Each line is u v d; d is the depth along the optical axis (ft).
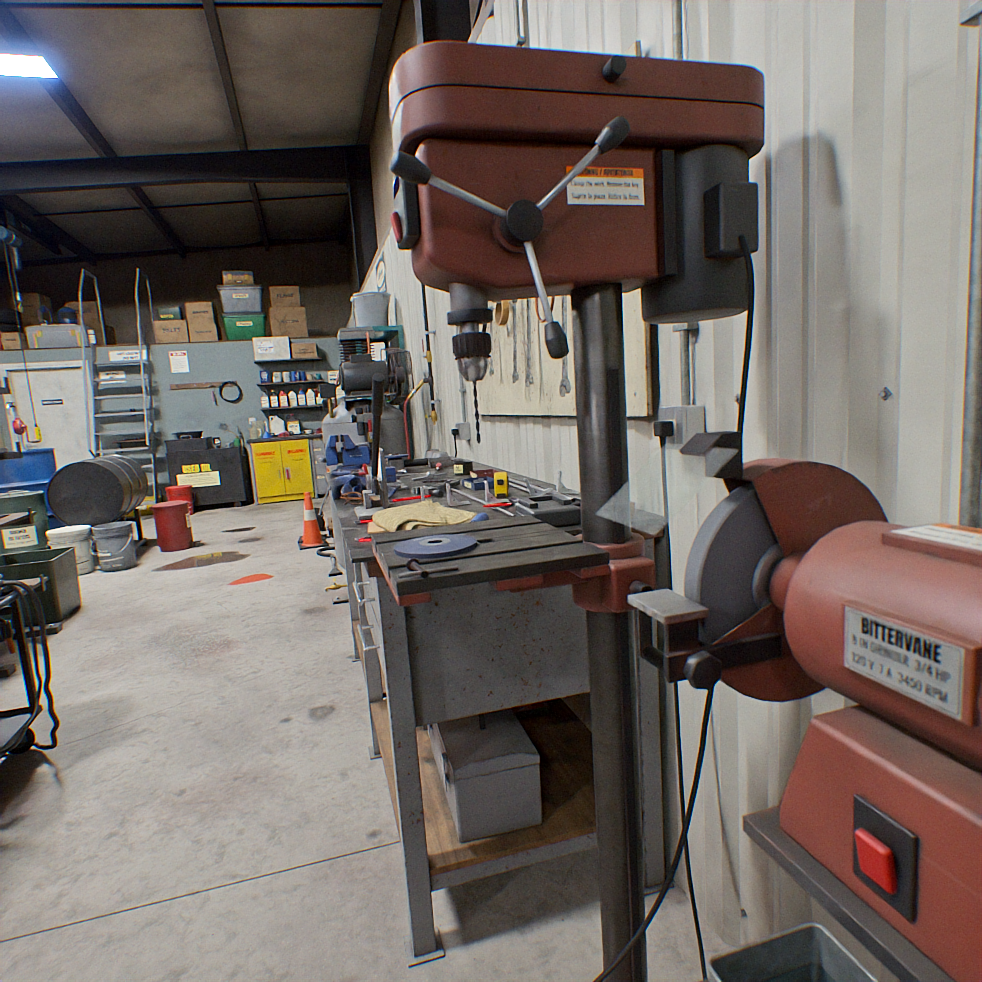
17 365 26.348
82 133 20.167
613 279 2.798
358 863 5.439
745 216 2.731
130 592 14.788
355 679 9.147
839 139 2.800
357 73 20.088
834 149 2.831
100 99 19.254
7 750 6.698
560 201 2.662
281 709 8.381
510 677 4.569
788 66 3.031
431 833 4.788
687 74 2.665
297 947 4.628
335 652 10.222
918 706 1.348
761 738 3.772
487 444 8.958
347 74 20.010
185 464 26.704
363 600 5.234
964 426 2.326
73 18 15.453
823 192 2.914
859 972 1.579
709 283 2.855
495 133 2.523
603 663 3.136
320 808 6.231
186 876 5.431
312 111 22.066
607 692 3.151
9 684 9.868
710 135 2.731
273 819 6.113
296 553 17.653
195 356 28.162
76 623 12.722
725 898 4.352
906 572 1.429
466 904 4.913
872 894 1.463
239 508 27.177
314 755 7.200
